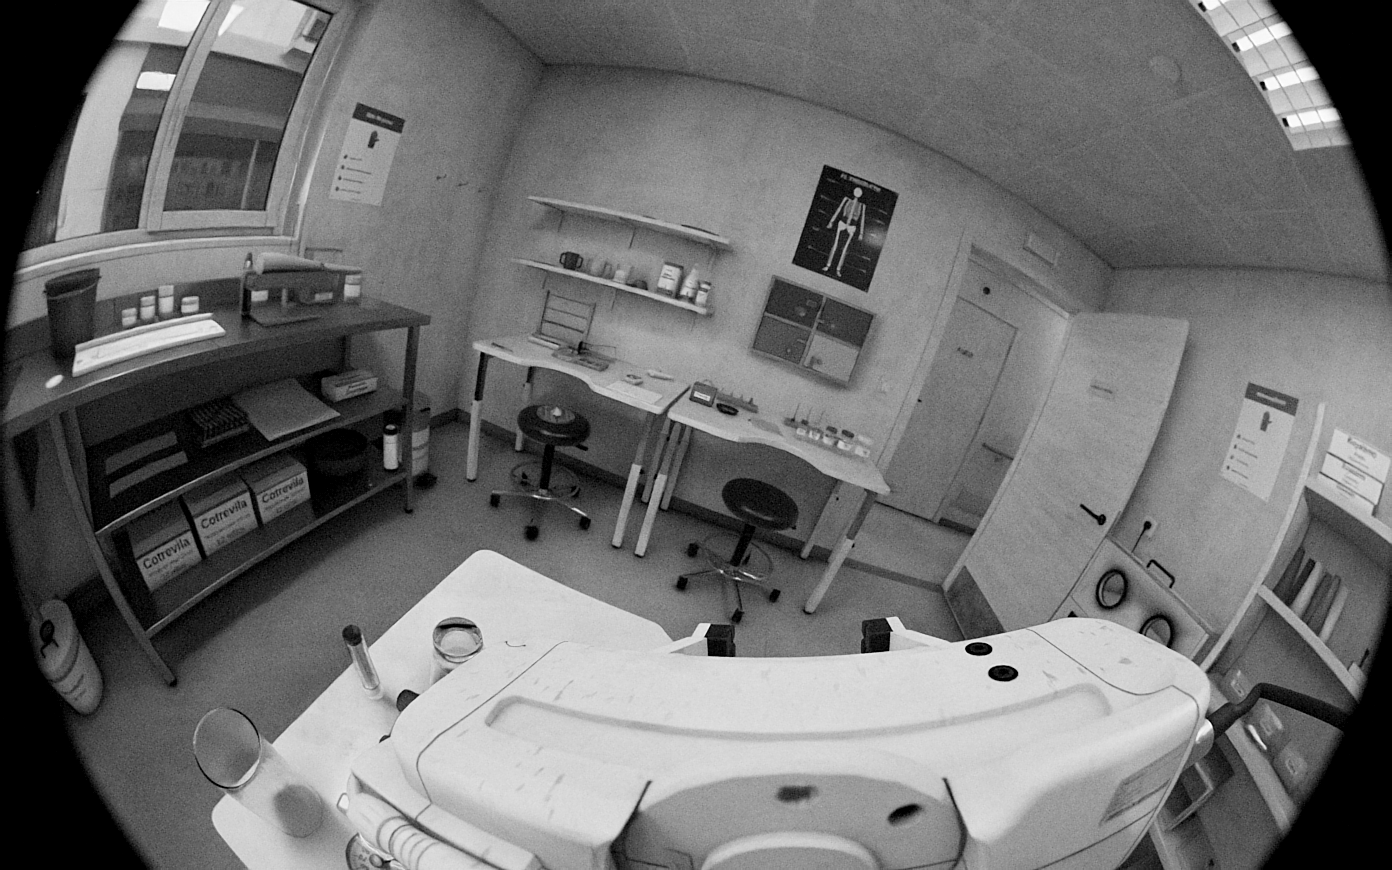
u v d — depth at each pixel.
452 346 2.200
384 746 0.060
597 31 1.323
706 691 0.088
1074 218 1.380
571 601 0.559
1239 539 0.520
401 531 1.388
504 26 1.243
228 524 0.639
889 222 1.762
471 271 2.104
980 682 0.069
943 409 3.224
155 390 0.441
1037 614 1.384
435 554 1.372
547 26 1.274
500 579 0.542
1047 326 2.819
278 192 0.775
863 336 1.885
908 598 2.157
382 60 0.808
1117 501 1.125
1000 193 1.586
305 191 0.857
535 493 1.867
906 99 1.272
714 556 1.887
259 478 0.806
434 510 1.600
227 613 0.589
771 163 1.774
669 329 2.102
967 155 1.473
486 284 2.181
